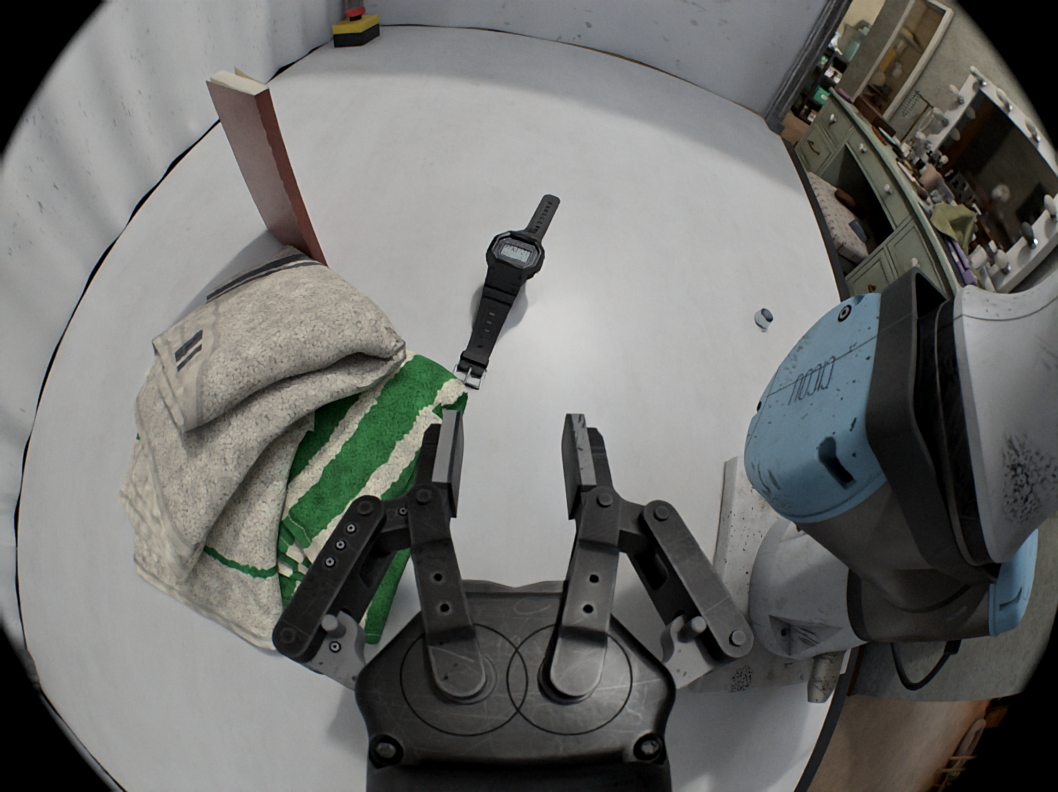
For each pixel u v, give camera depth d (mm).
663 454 281
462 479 255
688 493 272
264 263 248
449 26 557
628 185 392
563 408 283
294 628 81
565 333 307
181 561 154
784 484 104
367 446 219
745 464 137
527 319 307
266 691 173
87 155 164
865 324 98
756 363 327
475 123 403
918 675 496
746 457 138
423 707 72
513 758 63
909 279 79
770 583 215
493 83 454
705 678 206
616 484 268
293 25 395
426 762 58
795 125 2341
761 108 581
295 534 192
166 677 149
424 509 117
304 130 374
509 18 536
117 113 179
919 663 522
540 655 86
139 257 278
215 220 307
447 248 323
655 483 272
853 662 229
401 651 83
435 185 352
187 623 176
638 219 371
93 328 238
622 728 70
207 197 318
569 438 149
